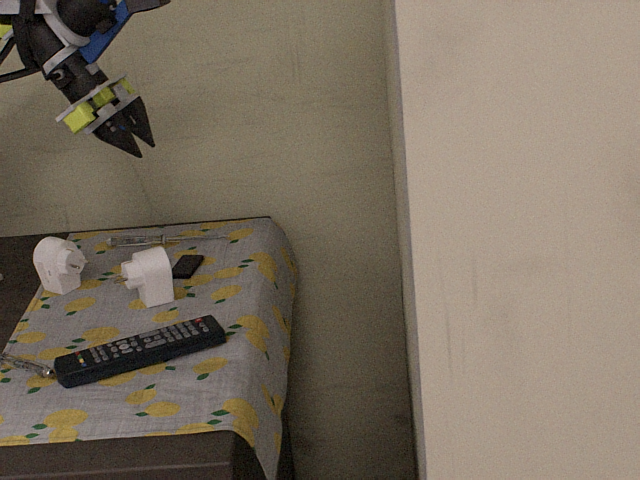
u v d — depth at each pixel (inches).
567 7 30.92
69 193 71.52
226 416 49.54
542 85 31.78
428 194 33.13
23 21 52.66
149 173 70.87
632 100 31.89
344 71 68.04
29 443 49.19
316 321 74.61
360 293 73.74
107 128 53.31
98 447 48.46
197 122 69.50
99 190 71.39
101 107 54.19
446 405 35.88
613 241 33.57
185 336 54.81
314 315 74.45
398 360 75.60
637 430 36.07
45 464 47.65
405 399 76.75
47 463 47.70
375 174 70.53
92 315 60.07
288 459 73.94
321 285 73.59
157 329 55.84
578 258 33.81
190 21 67.09
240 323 57.37
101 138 53.32
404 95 31.99
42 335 58.55
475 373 35.41
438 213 33.35
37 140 70.20
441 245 33.75
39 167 70.89
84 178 71.10
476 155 32.63
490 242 33.67
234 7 66.70
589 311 34.48
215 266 64.39
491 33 31.25
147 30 67.36
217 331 55.13
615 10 30.92
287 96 68.72
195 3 66.66
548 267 33.94
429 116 32.21
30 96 69.11
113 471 46.84
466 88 31.87
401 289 72.65
